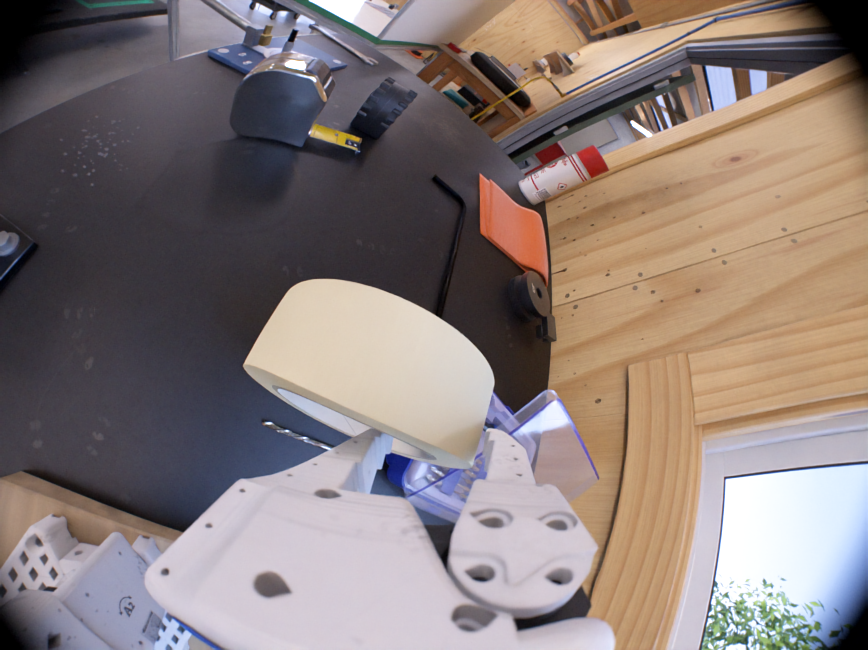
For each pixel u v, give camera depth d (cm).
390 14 68.8
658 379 22.5
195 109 10.0
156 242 9.4
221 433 11.4
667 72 40.5
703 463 15.7
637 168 38.0
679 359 20.9
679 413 18.4
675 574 9.1
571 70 111.9
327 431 16.1
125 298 7.8
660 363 23.1
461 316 26.7
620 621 9.5
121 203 6.9
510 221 38.6
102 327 6.4
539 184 45.4
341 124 21.4
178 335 10.5
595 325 35.7
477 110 230.3
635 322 29.9
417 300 23.4
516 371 31.3
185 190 10.8
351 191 20.9
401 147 26.8
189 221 11.2
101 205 5.7
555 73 157.8
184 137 9.9
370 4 58.2
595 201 46.2
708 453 17.2
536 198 48.4
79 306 5.1
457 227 29.7
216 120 11.8
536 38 194.0
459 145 36.6
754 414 10.7
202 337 11.7
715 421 14.6
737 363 13.7
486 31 207.1
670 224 28.4
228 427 11.8
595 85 71.1
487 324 29.2
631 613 9.4
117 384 6.9
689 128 23.9
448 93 192.9
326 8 33.9
